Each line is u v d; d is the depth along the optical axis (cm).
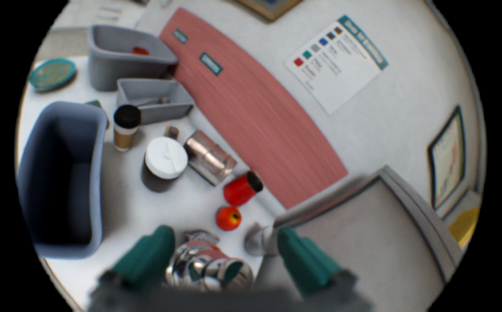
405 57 18.8
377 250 15.2
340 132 36.8
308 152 41.7
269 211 52.9
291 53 33.7
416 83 20.0
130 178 23.1
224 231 33.5
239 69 39.7
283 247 9.7
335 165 39.9
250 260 32.2
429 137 22.4
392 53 20.9
